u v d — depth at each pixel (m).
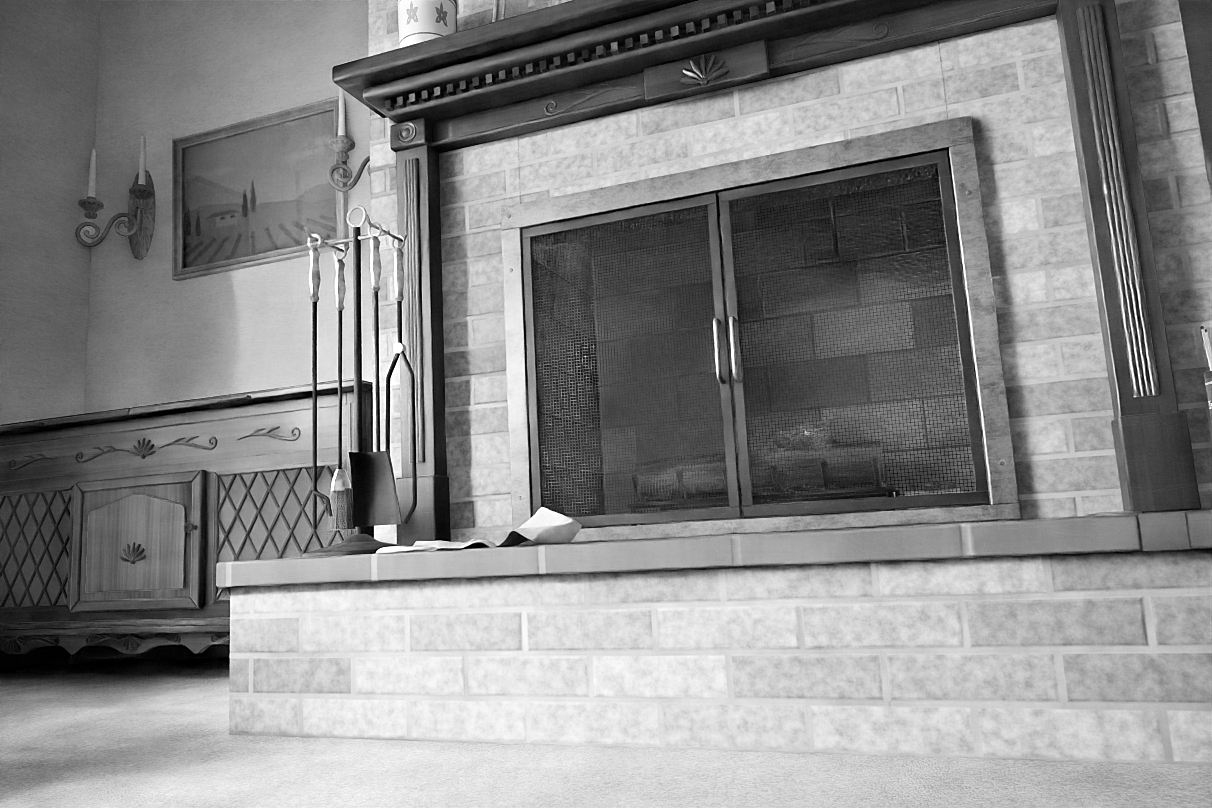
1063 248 1.585
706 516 1.730
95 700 2.034
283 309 2.845
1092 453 1.527
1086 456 1.530
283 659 1.530
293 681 1.517
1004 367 1.594
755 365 2.207
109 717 1.796
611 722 1.313
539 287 2.039
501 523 1.903
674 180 1.841
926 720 1.165
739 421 1.731
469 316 1.998
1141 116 1.569
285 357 2.818
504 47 1.867
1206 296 1.498
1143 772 1.041
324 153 2.849
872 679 1.195
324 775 1.232
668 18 1.750
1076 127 1.565
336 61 2.901
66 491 2.485
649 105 1.904
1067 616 1.124
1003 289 1.612
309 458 2.198
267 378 2.832
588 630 1.344
